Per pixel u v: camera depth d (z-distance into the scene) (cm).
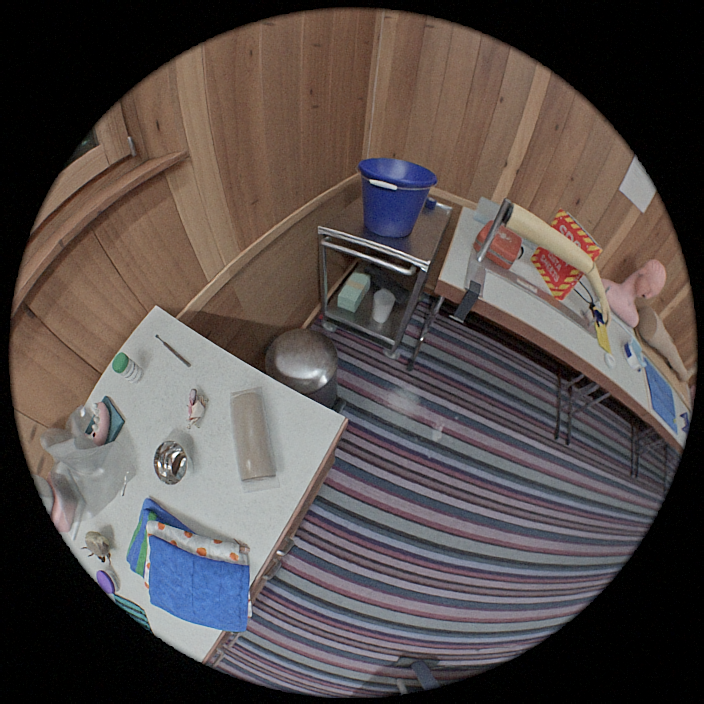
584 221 75.6
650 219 43.0
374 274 139.5
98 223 23.9
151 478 27.7
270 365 91.1
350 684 40.7
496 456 116.0
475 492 105.9
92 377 34.0
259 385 38.2
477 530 94.8
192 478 29.2
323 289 116.4
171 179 34.5
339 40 36.3
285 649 54.3
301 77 41.9
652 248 51.6
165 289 48.7
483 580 78.6
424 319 161.3
